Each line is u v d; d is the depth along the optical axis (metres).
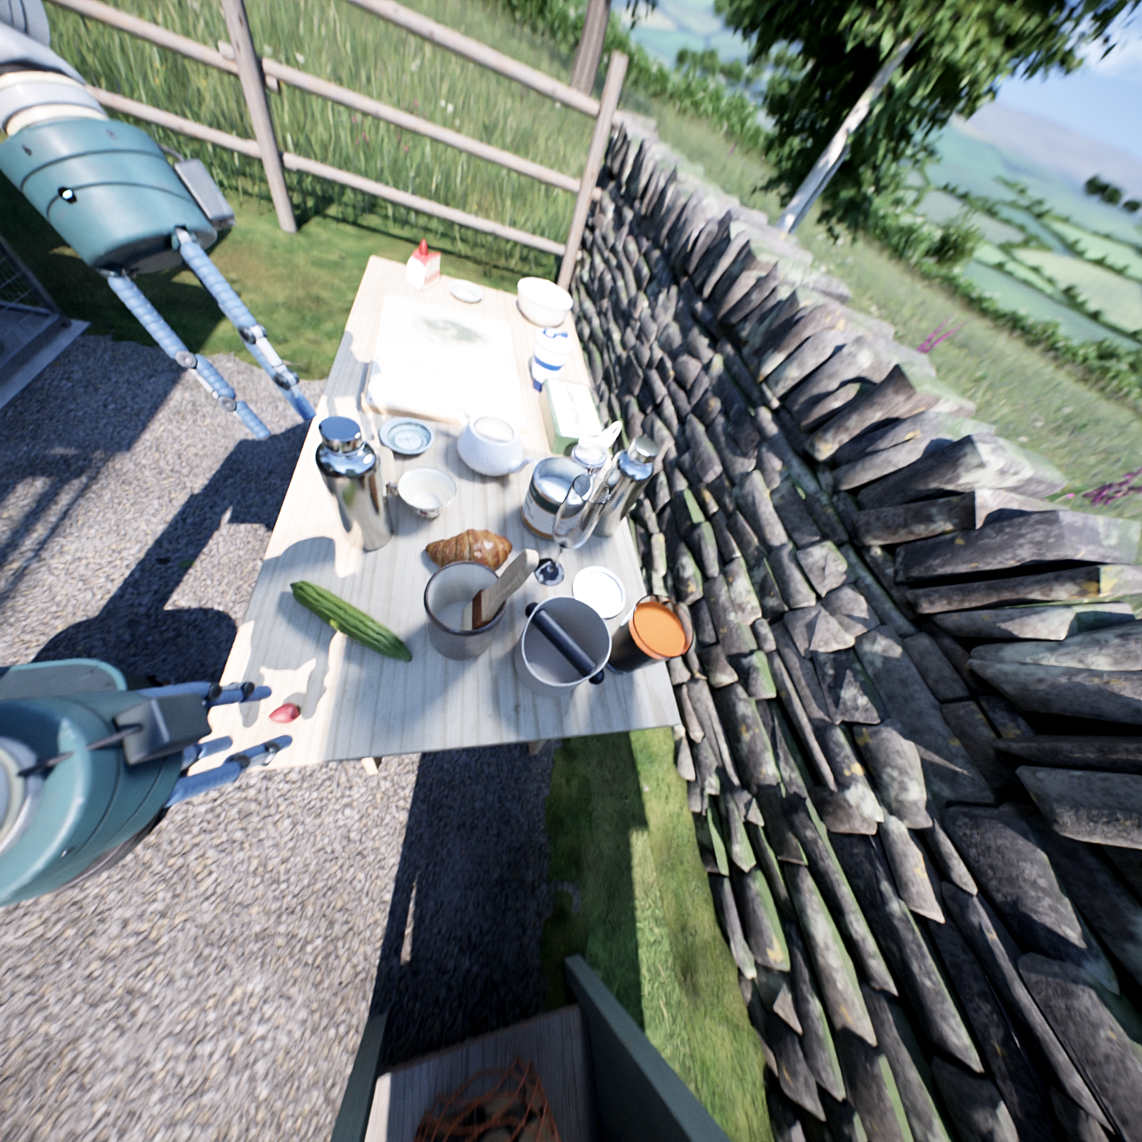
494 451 0.643
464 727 0.462
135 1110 0.667
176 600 1.110
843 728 0.858
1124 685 0.513
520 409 0.809
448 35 1.884
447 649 0.462
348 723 0.430
